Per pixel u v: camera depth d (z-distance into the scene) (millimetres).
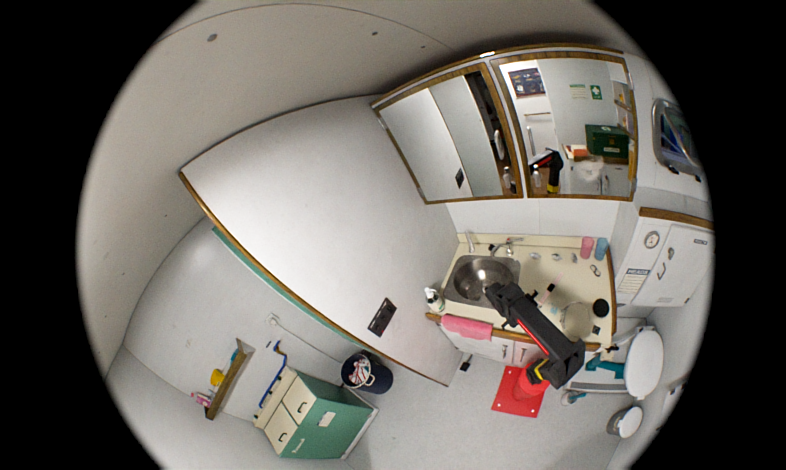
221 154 292
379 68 381
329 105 485
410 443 1067
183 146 172
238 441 560
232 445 481
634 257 368
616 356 616
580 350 237
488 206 903
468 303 889
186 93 81
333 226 549
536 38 208
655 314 425
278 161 406
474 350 1139
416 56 357
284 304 1231
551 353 279
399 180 751
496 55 288
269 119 373
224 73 109
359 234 622
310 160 473
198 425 393
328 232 538
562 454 434
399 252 774
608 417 383
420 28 207
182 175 224
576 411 624
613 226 518
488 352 1038
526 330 373
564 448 463
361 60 298
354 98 549
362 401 1448
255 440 698
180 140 151
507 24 171
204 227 795
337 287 570
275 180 408
